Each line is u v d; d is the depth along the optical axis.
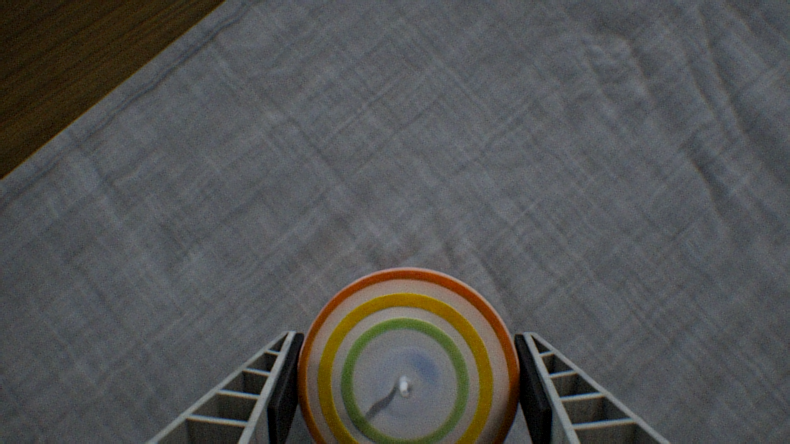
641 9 0.223
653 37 0.221
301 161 0.216
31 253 0.212
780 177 0.211
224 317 0.207
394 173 0.214
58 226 0.213
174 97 0.221
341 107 0.219
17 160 0.219
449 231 0.210
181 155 0.217
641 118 0.216
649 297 0.205
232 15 0.226
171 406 0.202
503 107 0.218
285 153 0.216
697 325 0.203
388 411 0.128
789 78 0.218
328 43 0.223
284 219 0.212
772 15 0.222
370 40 0.223
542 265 0.208
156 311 0.207
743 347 0.202
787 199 0.210
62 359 0.205
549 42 0.222
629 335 0.203
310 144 0.217
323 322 0.134
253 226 0.212
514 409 0.131
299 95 0.220
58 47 0.226
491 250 0.209
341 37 0.224
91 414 0.202
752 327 0.203
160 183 0.215
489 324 0.133
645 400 0.199
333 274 0.208
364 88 0.220
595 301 0.205
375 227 0.211
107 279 0.209
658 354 0.202
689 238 0.208
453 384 0.128
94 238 0.212
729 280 0.206
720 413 0.198
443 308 0.132
